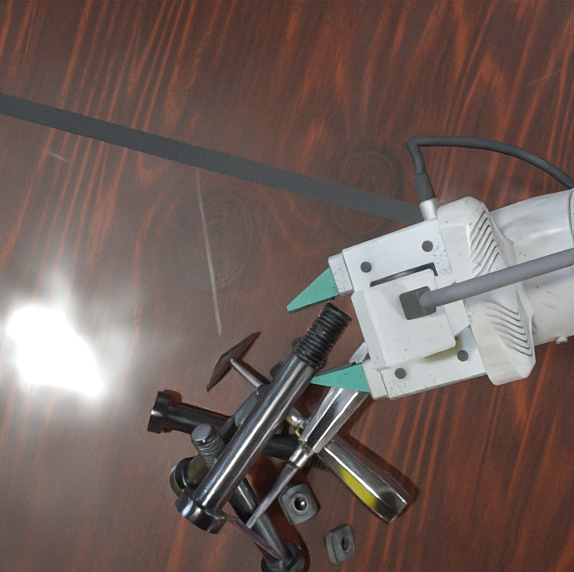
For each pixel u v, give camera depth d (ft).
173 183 2.855
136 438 2.833
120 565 2.822
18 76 2.865
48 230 2.851
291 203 2.854
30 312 2.844
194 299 2.845
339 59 2.867
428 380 1.989
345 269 2.089
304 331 2.843
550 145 2.859
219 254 2.849
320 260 2.849
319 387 2.838
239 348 2.762
